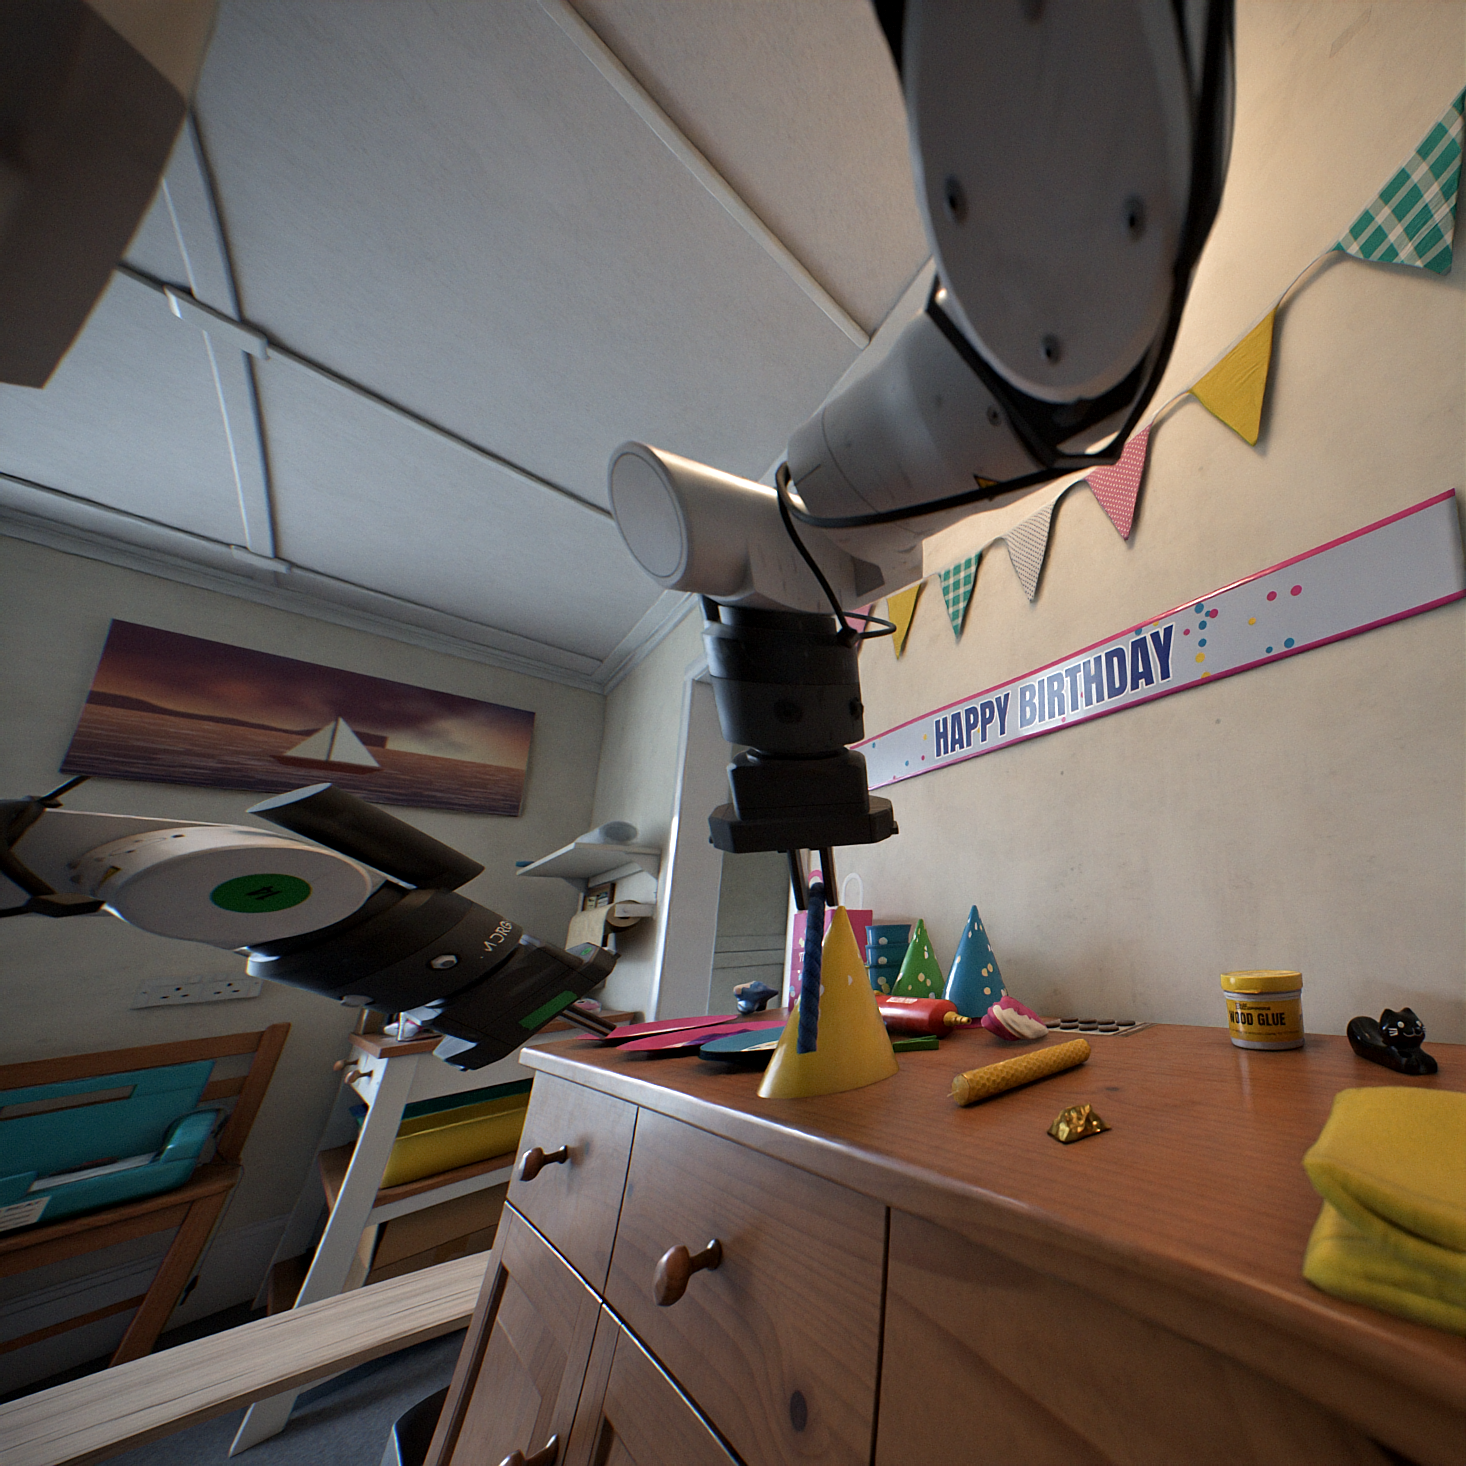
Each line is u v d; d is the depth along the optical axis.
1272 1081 0.382
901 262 1.123
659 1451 0.408
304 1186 1.901
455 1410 0.697
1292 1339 0.160
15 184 0.199
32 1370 1.738
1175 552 0.753
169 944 1.877
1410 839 0.535
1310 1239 0.185
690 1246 0.435
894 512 0.224
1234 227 0.763
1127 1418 0.203
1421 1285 0.155
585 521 1.734
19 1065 1.714
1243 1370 0.181
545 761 2.505
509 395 1.386
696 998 1.814
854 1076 0.426
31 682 1.833
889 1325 0.287
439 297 1.221
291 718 2.047
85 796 1.841
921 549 0.320
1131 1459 0.201
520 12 0.914
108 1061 1.773
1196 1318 0.177
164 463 1.646
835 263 1.125
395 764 2.178
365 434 1.509
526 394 1.381
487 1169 1.556
